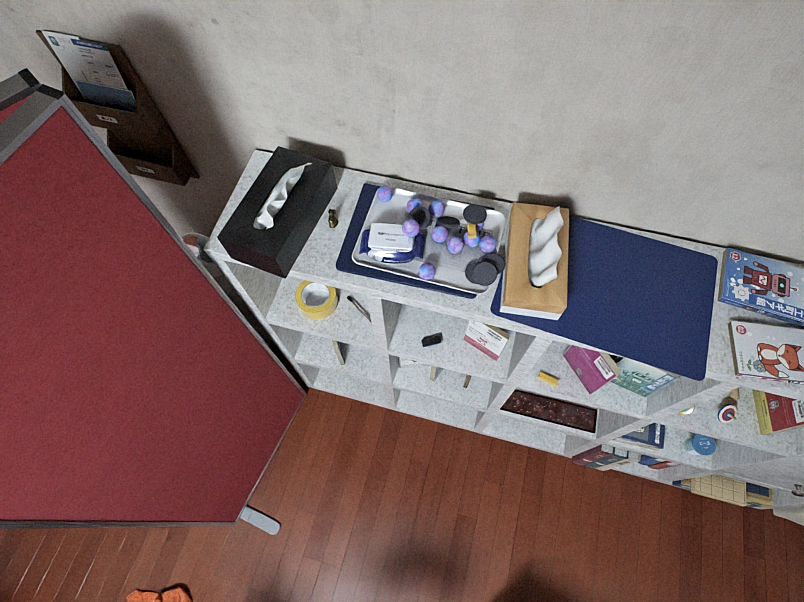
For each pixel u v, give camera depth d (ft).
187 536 6.148
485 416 5.688
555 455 6.507
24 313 2.272
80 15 3.150
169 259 3.071
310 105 3.319
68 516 3.109
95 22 3.169
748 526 6.112
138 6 2.958
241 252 3.241
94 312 2.665
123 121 3.701
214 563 6.016
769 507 5.954
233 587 5.903
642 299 3.251
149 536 6.154
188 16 2.925
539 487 6.339
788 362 3.011
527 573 5.925
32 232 2.157
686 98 2.535
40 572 5.999
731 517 6.158
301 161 3.420
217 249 3.466
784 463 4.302
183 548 6.091
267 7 2.722
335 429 6.691
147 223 2.779
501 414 5.413
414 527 6.158
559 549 6.031
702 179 2.983
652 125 2.736
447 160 3.442
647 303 3.238
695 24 2.202
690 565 5.938
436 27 2.556
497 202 3.608
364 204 3.581
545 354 4.397
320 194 3.420
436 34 2.592
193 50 3.158
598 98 2.674
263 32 2.882
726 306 3.225
